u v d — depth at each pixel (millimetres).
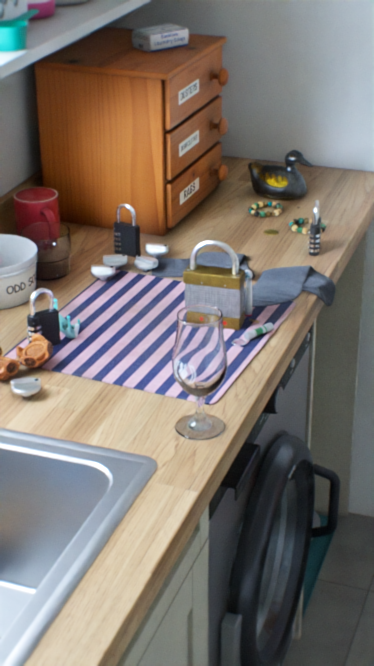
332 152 2489
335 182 2412
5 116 2099
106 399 1618
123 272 2000
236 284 1763
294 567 2164
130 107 2062
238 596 1801
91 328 1809
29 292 1900
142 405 1602
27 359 1669
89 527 1349
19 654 1159
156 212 2135
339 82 2417
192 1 2449
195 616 1634
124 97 2058
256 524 1820
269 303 1880
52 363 1707
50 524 1534
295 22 2394
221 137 2333
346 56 2388
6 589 1591
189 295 1801
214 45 2200
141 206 2142
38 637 1183
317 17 2374
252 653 1849
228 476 1679
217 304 1794
